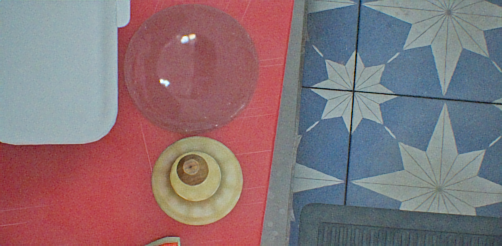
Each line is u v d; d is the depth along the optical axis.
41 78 0.960
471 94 1.818
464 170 1.801
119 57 1.038
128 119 1.030
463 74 1.822
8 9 0.968
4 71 0.961
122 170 1.024
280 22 1.043
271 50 1.040
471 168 1.802
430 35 1.831
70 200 1.020
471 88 1.819
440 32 1.831
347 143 1.806
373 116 1.812
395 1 1.838
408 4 1.837
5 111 0.956
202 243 1.016
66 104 0.957
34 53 0.963
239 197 1.021
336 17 1.834
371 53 1.826
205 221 1.012
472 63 1.825
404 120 1.811
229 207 1.014
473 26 1.833
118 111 1.031
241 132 1.029
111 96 0.957
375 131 1.809
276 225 1.040
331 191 1.795
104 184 1.022
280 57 1.039
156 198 1.016
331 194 1.795
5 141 0.952
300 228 1.785
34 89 0.959
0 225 1.017
